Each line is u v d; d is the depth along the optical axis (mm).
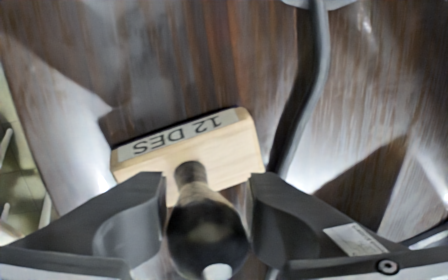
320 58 149
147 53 139
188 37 140
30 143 147
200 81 151
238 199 193
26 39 123
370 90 174
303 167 191
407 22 157
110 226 100
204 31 140
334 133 184
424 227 262
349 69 165
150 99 151
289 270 67
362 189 214
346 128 184
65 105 142
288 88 163
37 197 1297
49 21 122
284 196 116
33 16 119
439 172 228
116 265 65
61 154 154
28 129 143
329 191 207
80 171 161
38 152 150
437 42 168
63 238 87
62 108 143
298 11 144
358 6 148
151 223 113
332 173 199
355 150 194
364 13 150
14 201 1281
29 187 1264
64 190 165
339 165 197
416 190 231
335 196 211
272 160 184
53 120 144
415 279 62
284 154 175
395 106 184
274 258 114
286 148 173
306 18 146
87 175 163
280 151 182
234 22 141
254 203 117
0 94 1046
